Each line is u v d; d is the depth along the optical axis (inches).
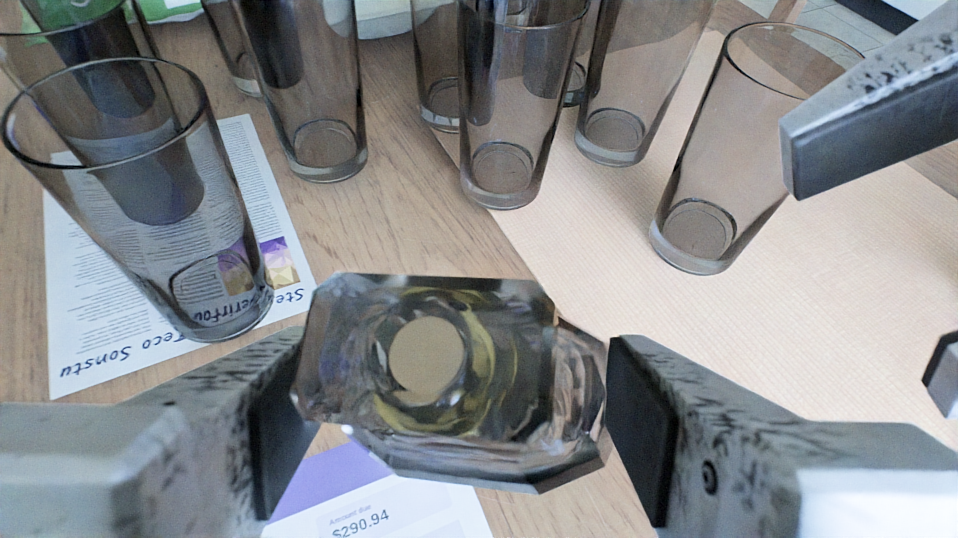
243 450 2.84
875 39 86.36
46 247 15.30
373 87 20.95
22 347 13.40
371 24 21.82
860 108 3.64
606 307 15.06
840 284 16.08
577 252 16.24
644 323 14.81
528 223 16.86
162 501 2.03
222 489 2.61
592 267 15.92
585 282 15.56
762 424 2.19
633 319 14.87
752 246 16.82
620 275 15.80
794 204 18.12
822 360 14.42
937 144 3.94
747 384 13.84
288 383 3.29
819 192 4.21
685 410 2.83
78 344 13.52
